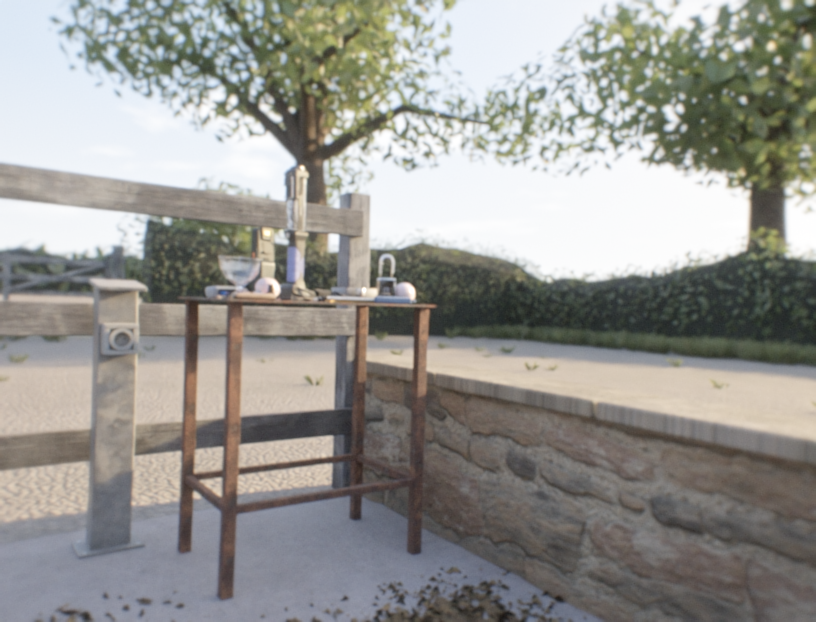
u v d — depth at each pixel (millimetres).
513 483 1811
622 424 1488
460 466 2002
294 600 1610
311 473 2789
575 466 1634
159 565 1807
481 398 1919
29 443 1904
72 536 2018
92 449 1905
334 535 2045
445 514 2049
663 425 1402
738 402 5547
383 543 1990
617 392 1714
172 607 1572
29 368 6403
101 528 1903
